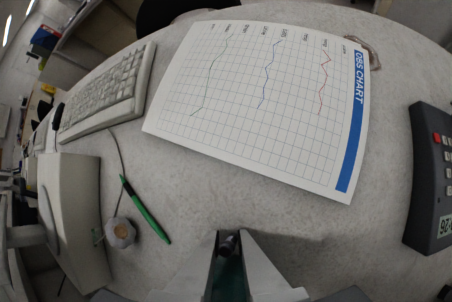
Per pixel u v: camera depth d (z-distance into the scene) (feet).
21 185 0.992
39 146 1.537
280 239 0.511
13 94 4.521
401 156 0.384
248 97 0.553
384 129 0.420
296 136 0.494
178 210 0.635
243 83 0.563
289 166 0.493
